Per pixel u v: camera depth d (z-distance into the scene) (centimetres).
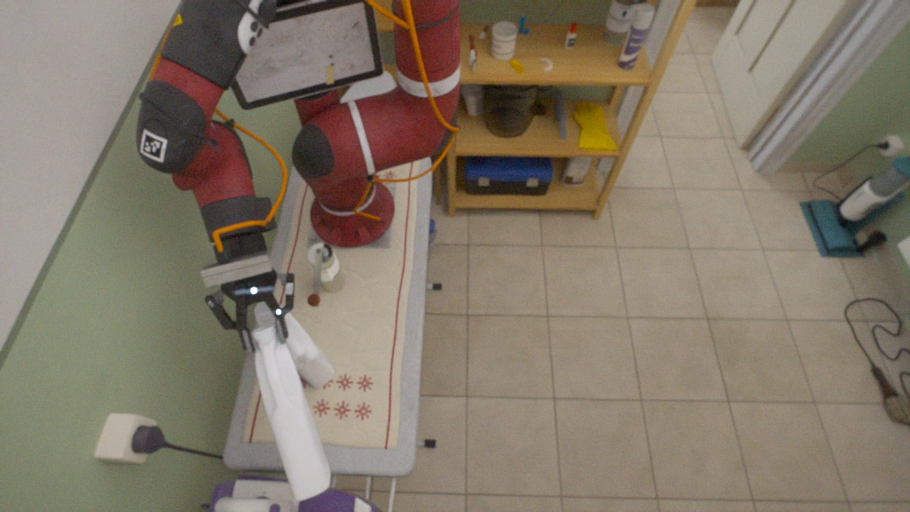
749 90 234.5
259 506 75.8
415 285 109.3
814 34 189.1
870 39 169.7
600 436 174.5
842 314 196.6
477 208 226.5
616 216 223.0
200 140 59.3
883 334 191.9
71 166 63.5
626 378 185.0
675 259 211.1
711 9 302.2
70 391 63.8
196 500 95.5
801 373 184.6
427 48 69.8
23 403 56.7
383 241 114.1
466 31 167.7
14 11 54.5
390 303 107.0
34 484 58.2
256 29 58.7
